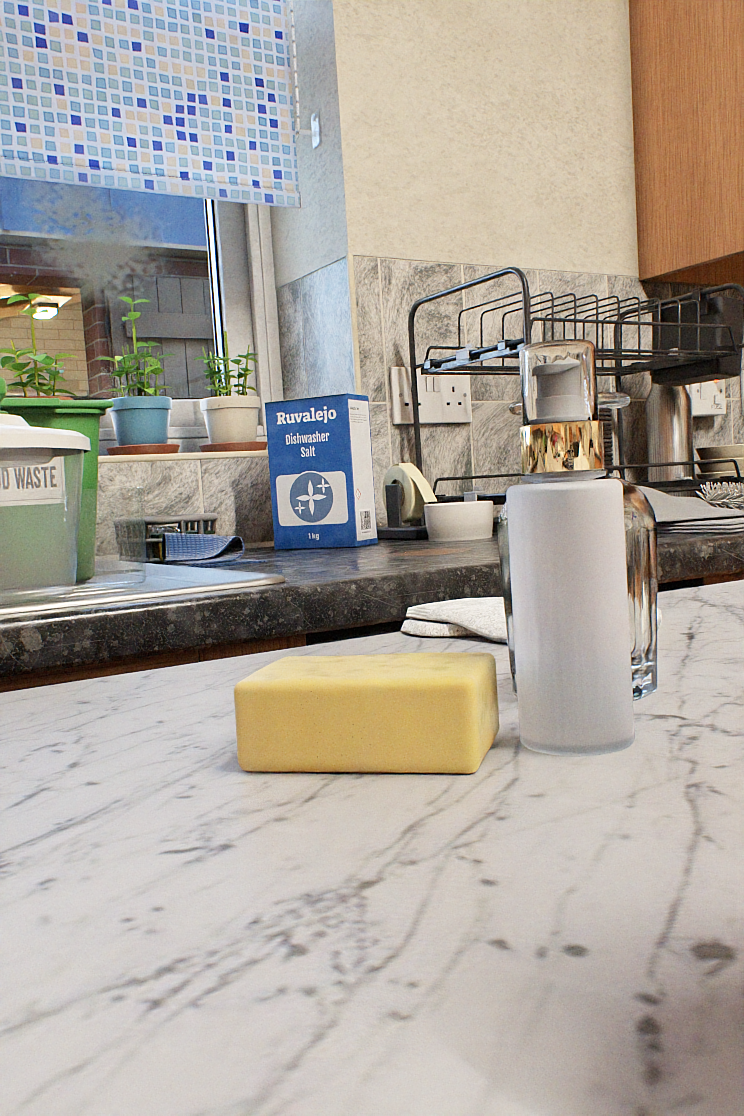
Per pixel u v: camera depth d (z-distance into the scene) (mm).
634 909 218
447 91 1562
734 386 1919
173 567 1008
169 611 712
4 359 1382
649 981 187
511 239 1634
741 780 304
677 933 206
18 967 210
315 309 1579
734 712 388
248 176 1445
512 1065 163
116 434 1434
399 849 263
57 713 468
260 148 1453
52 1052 176
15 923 232
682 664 491
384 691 328
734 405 1922
